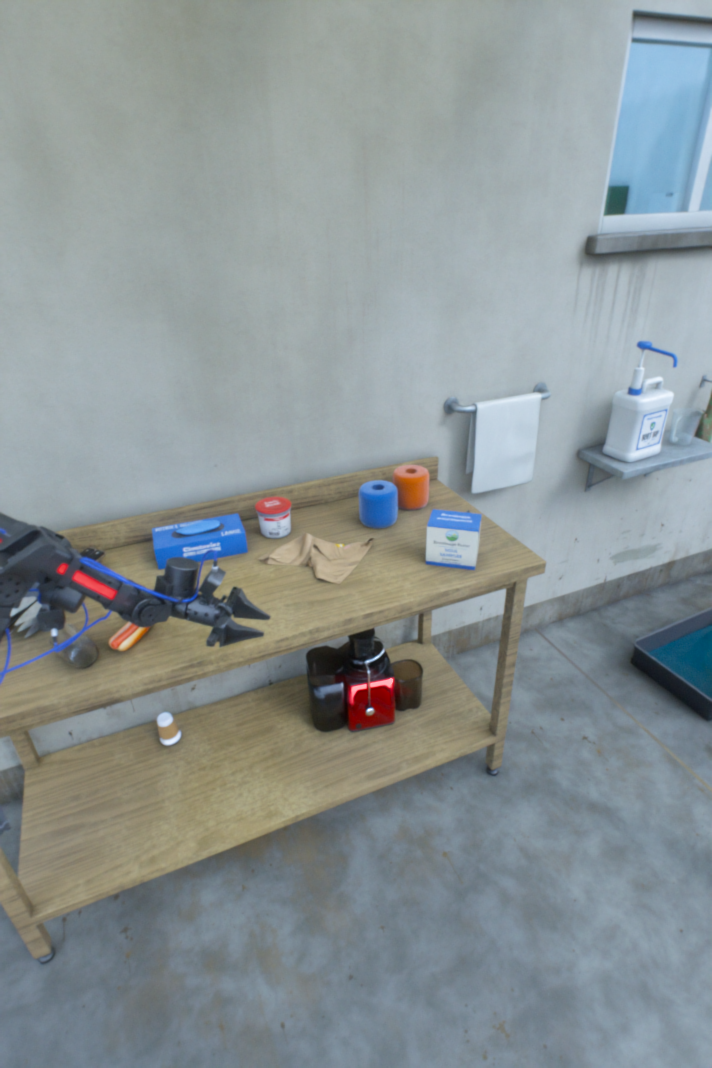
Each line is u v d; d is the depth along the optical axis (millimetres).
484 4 1471
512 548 1640
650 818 1886
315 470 1881
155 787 1797
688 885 1704
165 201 1394
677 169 3326
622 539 2663
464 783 2014
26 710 1165
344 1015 1455
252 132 1400
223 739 1949
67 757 1901
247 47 1323
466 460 2104
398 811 1929
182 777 1825
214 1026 1442
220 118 1363
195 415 1651
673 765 2056
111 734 2035
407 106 1507
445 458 2063
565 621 2748
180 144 1356
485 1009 1459
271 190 1472
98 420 1556
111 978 1536
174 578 1129
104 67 1244
